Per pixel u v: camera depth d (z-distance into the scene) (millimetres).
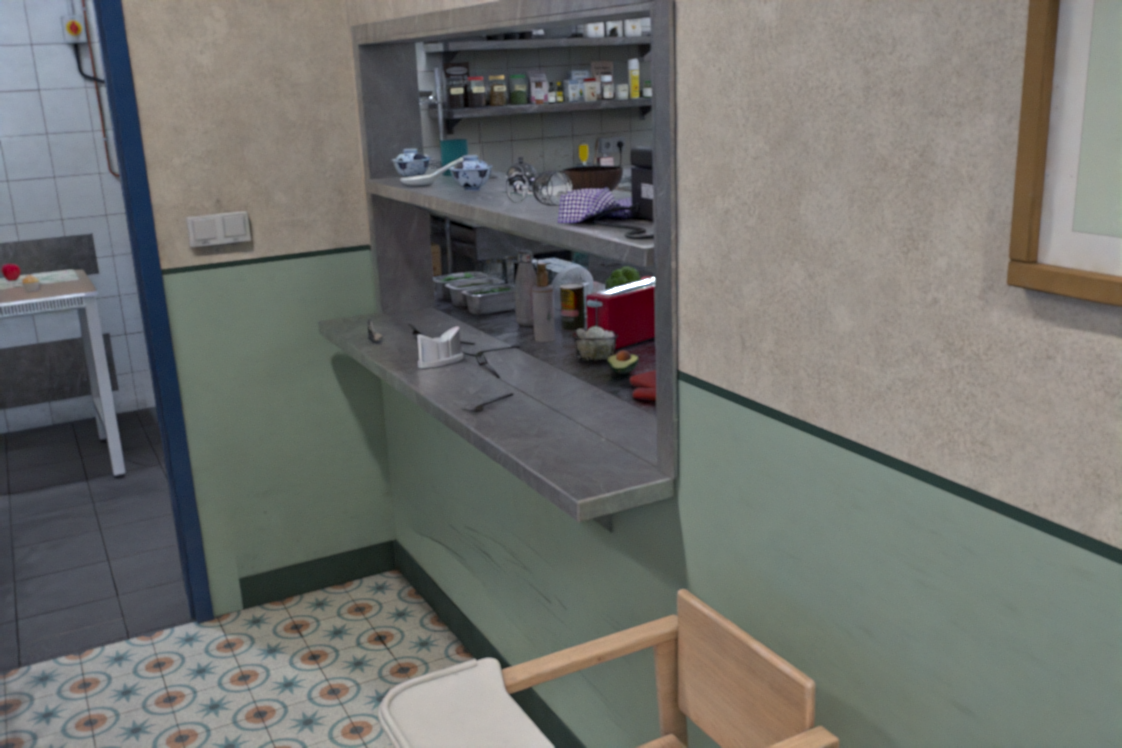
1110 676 1121
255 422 3176
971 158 1168
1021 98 1075
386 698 1470
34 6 4725
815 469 1501
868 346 1363
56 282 4431
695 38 1579
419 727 1415
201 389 3076
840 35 1314
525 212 2224
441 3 2404
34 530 3950
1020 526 1194
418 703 1469
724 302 1628
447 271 5976
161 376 2994
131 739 2667
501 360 2619
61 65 4830
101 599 3401
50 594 3447
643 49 6196
